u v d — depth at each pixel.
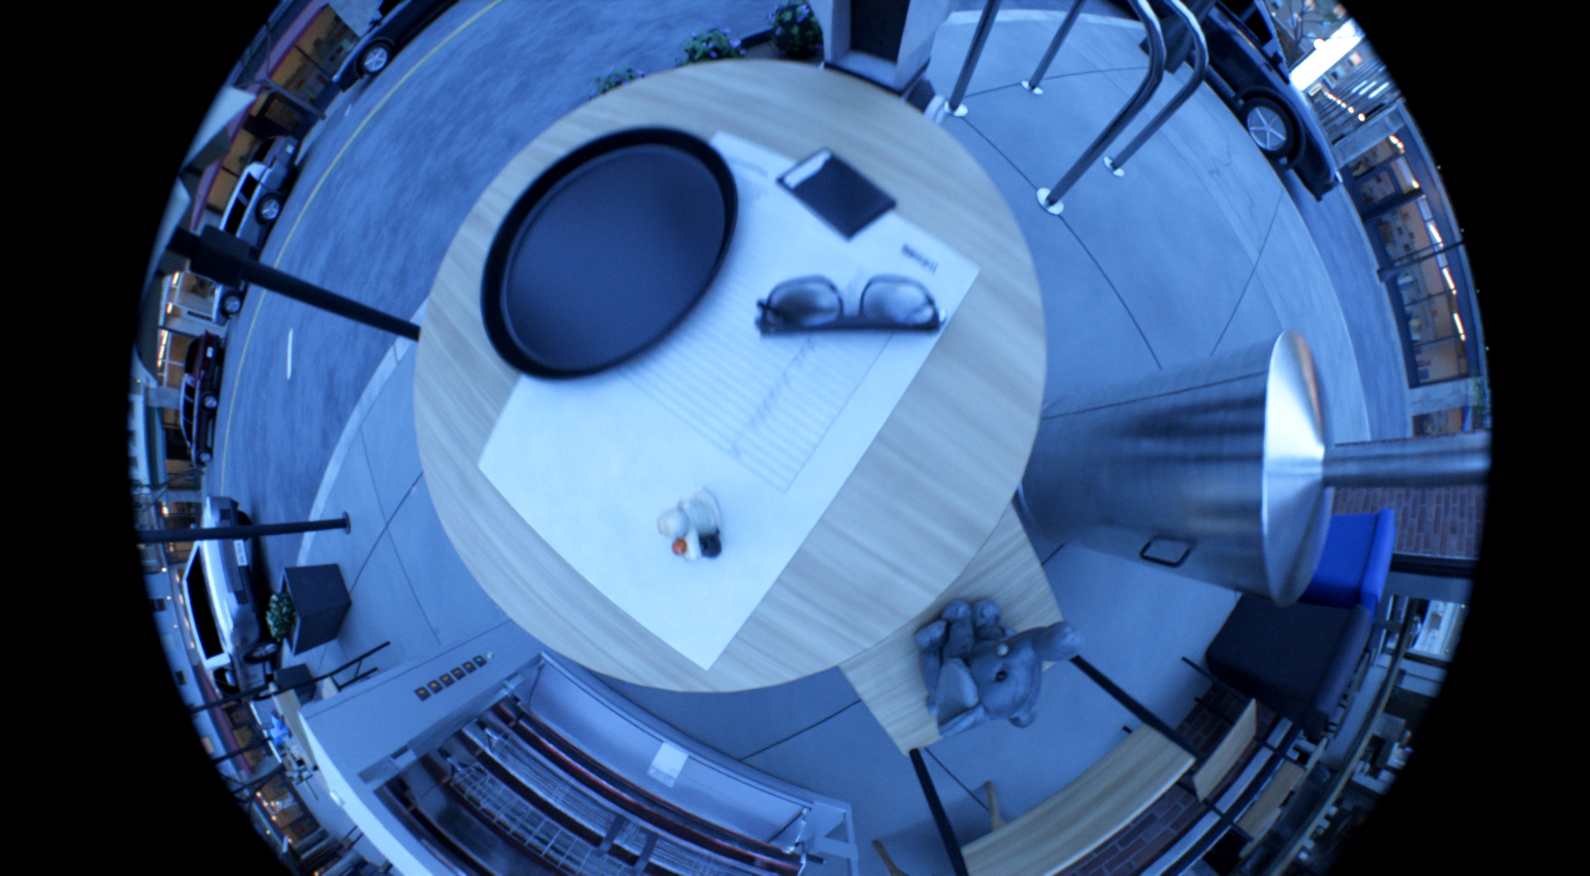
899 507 0.290
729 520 0.289
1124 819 0.194
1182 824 0.463
